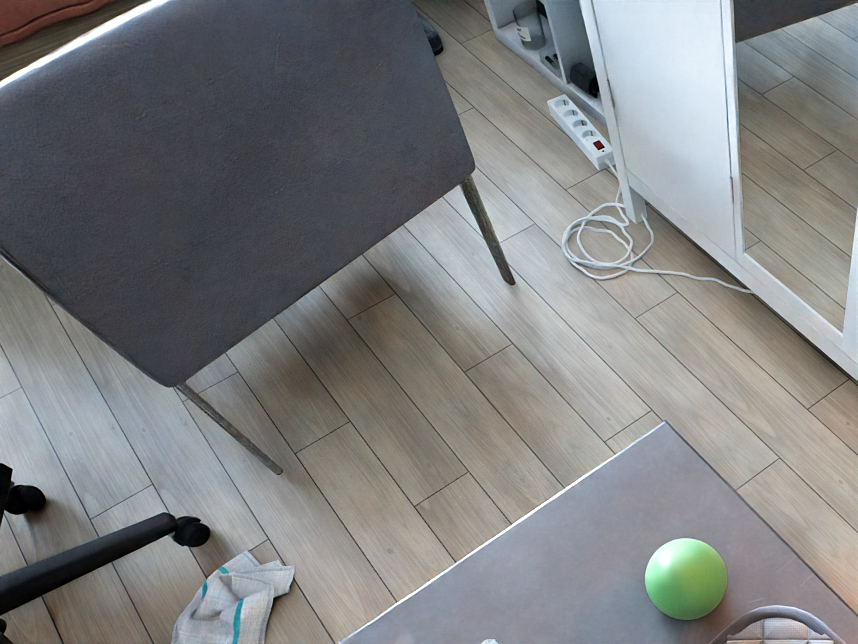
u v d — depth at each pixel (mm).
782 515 1445
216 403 1577
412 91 1264
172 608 1365
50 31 1717
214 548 1420
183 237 1106
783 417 1550
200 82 1024
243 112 1082
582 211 1837
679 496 426
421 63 1253
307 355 1635
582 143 1899
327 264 1314
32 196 949
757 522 418
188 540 1387
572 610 395
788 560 407
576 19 1902
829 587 400
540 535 415
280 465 1505
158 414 1565
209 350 1230
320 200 1239
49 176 951
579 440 1528
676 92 1332
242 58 1048
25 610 1365
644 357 1626
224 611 1325
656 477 432
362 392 1587
